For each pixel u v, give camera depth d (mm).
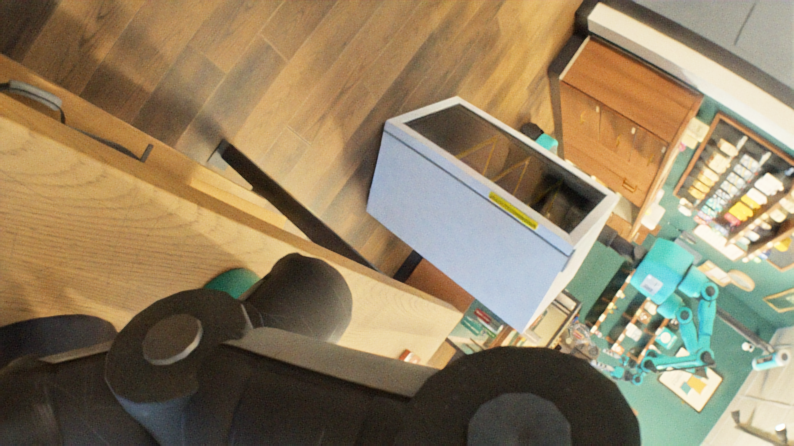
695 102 2460
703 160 3004
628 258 2752
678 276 2455
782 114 2122
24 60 827
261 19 1224
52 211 242
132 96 1072
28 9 777
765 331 4420
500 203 1668
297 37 1352
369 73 1683
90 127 821
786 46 2239
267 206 1687
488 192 1683
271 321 82
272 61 1337
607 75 2711
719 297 4725
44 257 253
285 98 1459
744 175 2567
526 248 1651
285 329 82
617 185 3575
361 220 2232
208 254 363
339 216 2074
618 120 2685
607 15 2644
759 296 4121
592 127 3034
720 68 2313
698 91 2469
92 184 254
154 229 309
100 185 259
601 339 5136
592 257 5403
